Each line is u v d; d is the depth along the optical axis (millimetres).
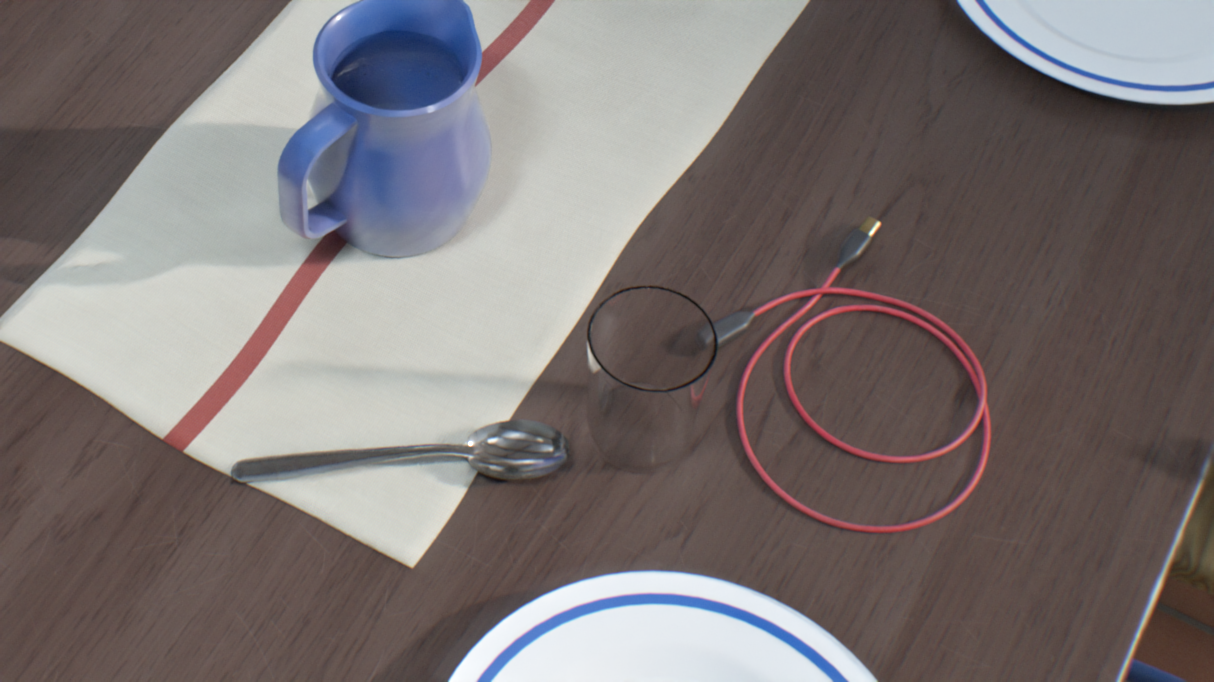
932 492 1227
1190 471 1238
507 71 1449
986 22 1458
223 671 1150
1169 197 1377
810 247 1348
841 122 1420
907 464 1240
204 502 1221
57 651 1158
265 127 1414
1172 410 1266
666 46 1466
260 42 1467
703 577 1167
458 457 1240
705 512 1217
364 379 1278
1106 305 1318
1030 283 1329
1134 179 1387
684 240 1351
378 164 1271
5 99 1431
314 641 1162
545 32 1475
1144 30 1471
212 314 1310
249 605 1177
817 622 1171
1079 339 1301
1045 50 1442
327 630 1166
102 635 1164
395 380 1277
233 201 1371
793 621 1151
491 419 1258
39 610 1174
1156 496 1226
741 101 1432
